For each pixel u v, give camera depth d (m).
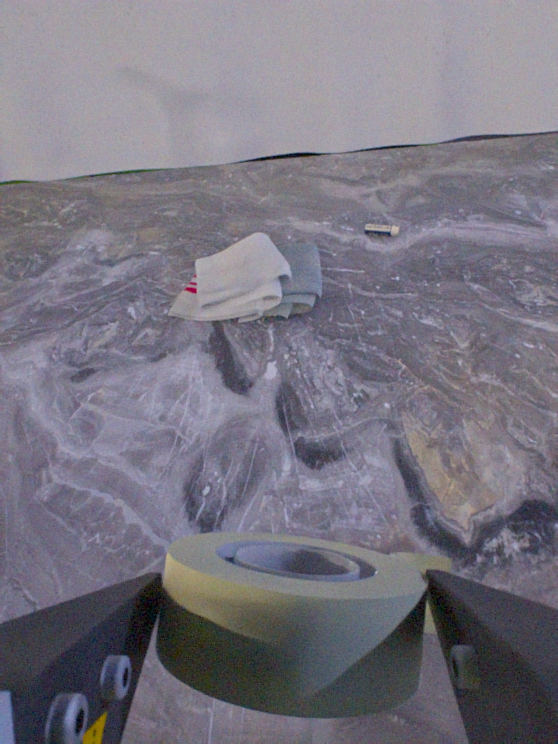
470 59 0.970
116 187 1.038
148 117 1.040
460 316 0.584
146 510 0.425
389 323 0.588
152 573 0.118
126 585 0.107
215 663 0.093
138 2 0.923
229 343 0.591
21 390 0.565
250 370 0.550
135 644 0.100
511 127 1.026
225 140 1.053
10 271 0.795
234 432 0.483
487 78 0.988
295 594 0.091
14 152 1.102
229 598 0.094
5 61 0.988
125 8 0.931
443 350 0.542
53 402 0.544
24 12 0.950
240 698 0.090
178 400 0.526
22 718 0.060
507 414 0.464
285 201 0.891
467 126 1.041
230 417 0.499
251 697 0.090
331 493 0.419
